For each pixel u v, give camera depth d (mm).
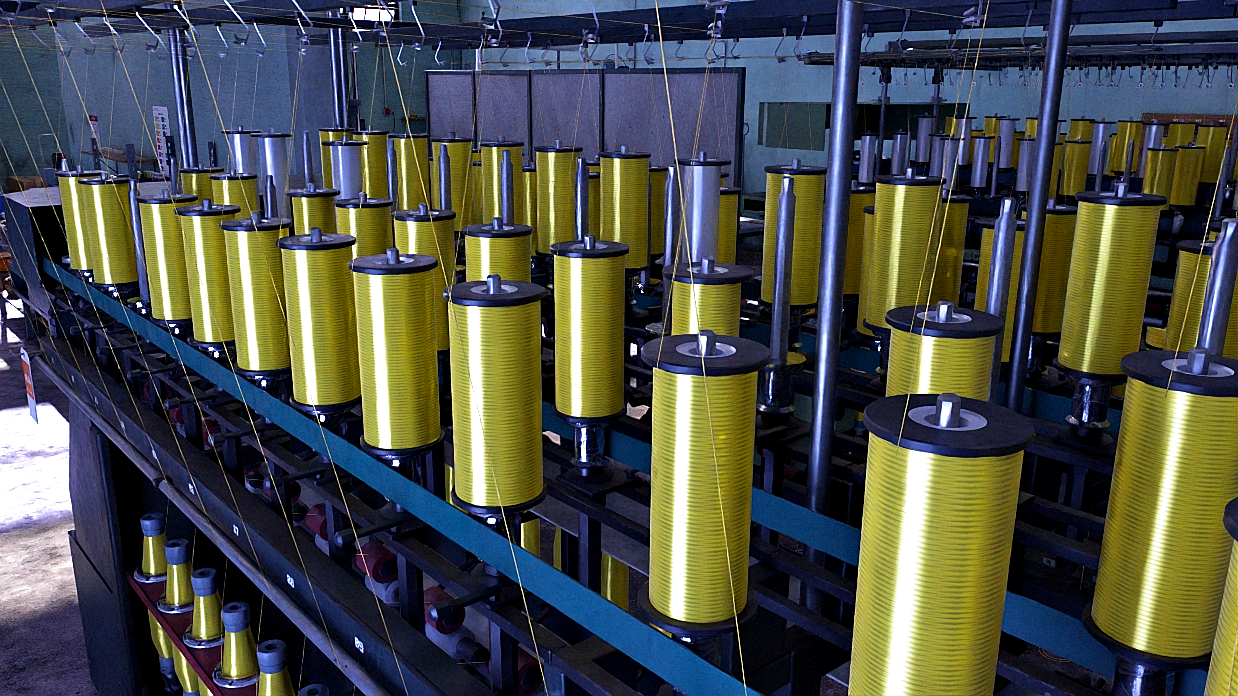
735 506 615
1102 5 1284
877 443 486
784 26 1680
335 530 1115
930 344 681
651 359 595
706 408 591
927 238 1124
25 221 2077
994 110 8775
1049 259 1365
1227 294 705
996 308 840
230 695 1757
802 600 965
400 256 937
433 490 1344
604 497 1078
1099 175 2970
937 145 3564
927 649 486
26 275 2174
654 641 673
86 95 7330
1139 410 583
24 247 2136
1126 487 597
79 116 7596
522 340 773
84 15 1543
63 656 3191
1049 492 1258
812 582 875
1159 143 3157
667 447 608
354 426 1579
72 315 2054
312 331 1028
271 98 4715
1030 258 1113
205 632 1917
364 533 910
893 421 485
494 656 869
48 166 11842
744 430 605
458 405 791
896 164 3708
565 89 8179
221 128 5295
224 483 1311
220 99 5234
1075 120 3531
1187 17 1406
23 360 2003
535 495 819
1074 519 859
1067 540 808
